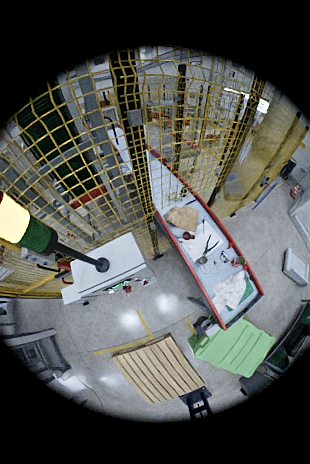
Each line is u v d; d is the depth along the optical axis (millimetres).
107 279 396
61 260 608
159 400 675
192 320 1414
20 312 1274
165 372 958
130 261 422
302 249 1646
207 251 888
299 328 790
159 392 769
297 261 1432
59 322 1348
